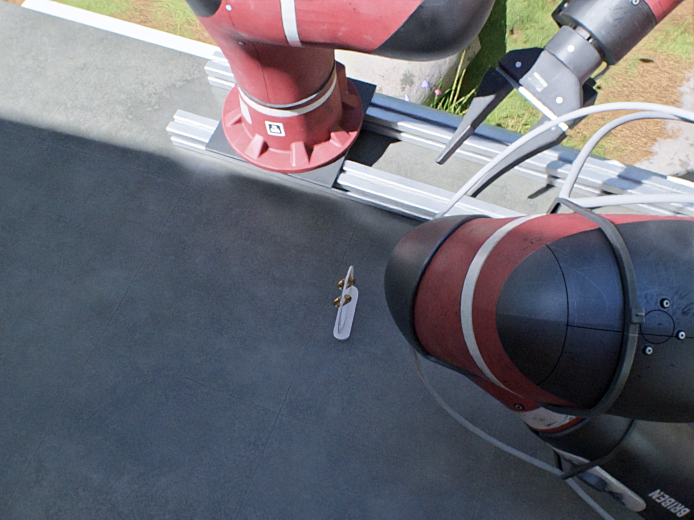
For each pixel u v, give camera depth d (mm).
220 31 588
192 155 886
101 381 738
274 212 845
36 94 934
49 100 929
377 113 873
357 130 839
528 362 262
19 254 812
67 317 774
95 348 756
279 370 746
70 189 858
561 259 258
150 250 817
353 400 731
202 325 771
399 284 385
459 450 706
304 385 738
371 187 817
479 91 633
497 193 862
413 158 887
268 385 738
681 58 2067
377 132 903
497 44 2085
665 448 449
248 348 758
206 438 709
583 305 247
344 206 850
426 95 1771
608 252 255
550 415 430
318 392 735
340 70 809
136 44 982
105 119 914
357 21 501
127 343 759
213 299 787
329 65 736
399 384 740
